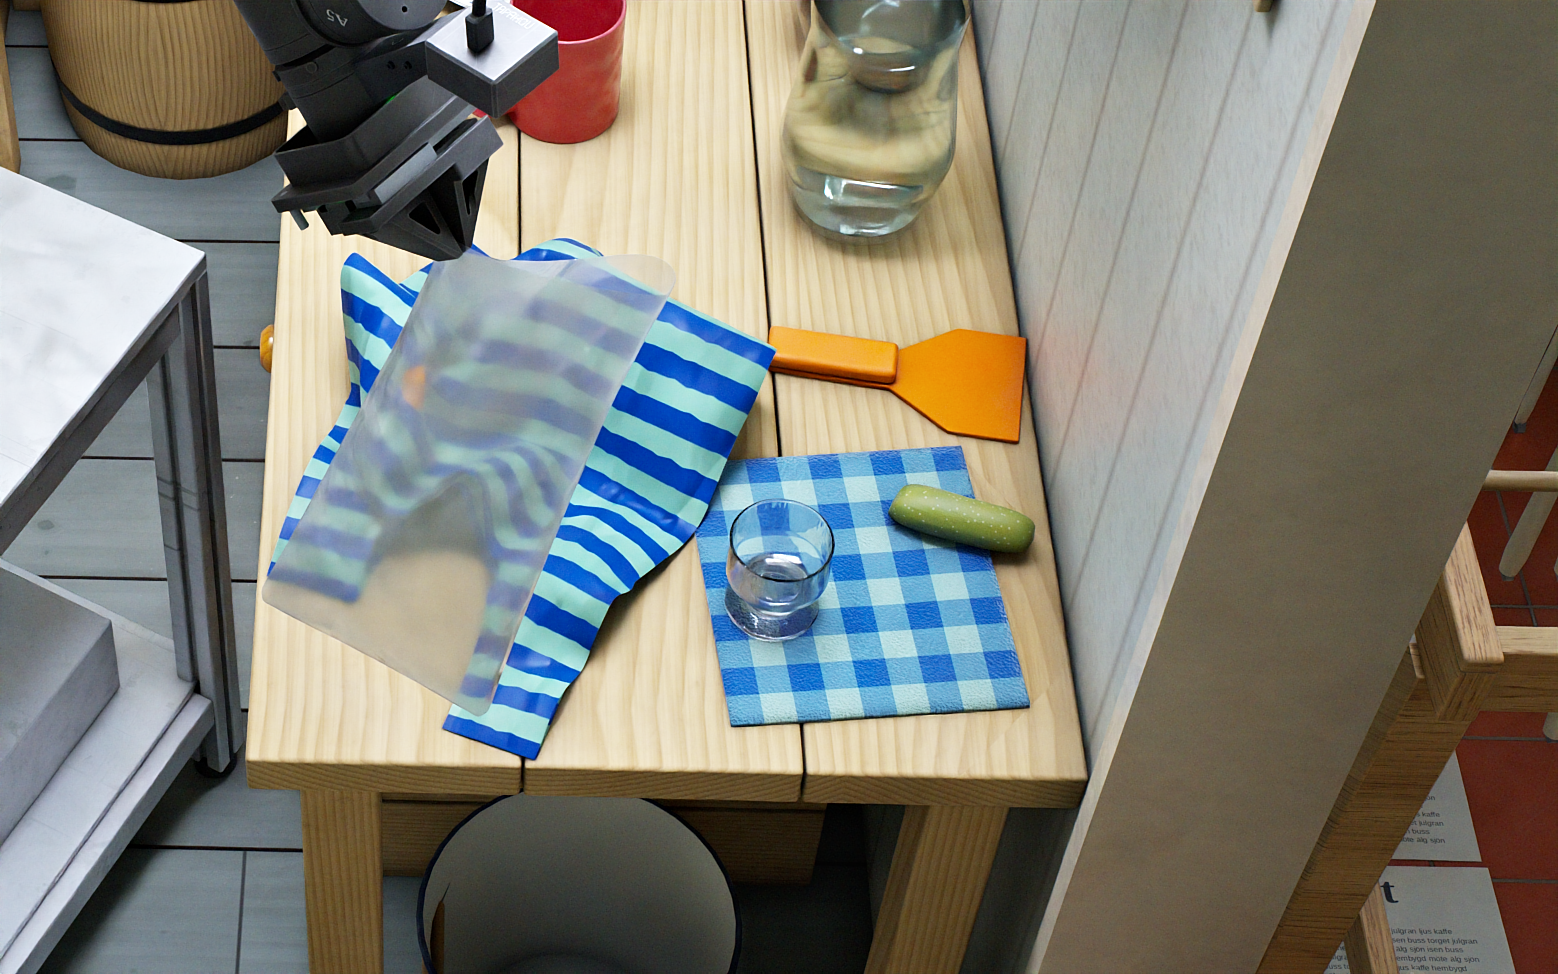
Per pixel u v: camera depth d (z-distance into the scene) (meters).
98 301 2.112
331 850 1.846
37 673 2.425
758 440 1.858
